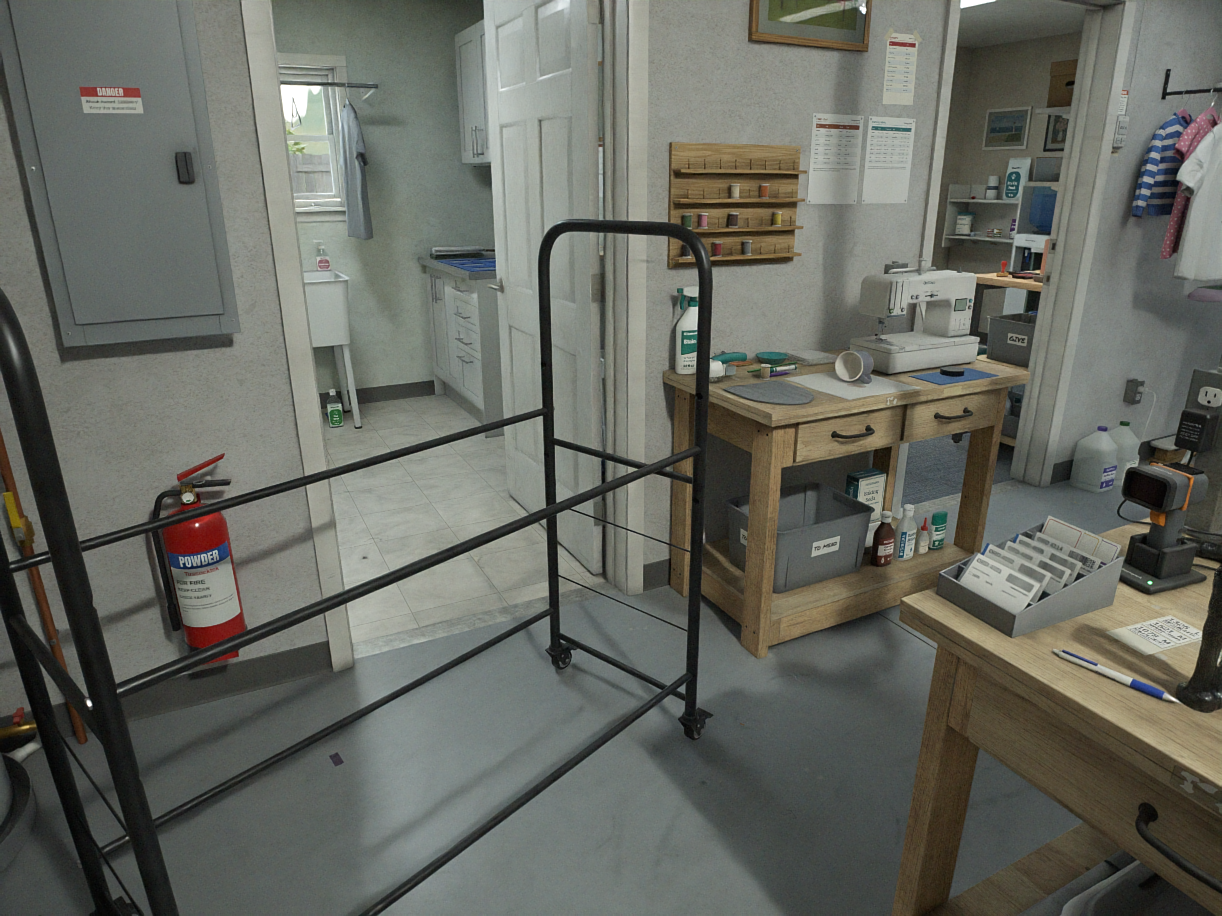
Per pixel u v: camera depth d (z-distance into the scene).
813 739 2.012
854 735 2.025
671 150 2.292
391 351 5.080
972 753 1.166
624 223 1.706
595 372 2.592
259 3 1.728
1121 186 3.305
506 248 3.128
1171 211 3.300
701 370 1.670
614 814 1.774
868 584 2.499
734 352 2.399
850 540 2.507
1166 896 1.125
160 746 1.983
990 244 6.691
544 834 1.719
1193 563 1.173
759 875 1.613
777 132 2.453
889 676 2.267
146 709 2.087
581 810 1.786
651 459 2.605
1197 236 3.102
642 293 2.387
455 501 3.527
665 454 2.625
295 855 1.660
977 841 1.689
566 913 1.529
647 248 2.367
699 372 1.673
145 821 0.951
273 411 2.016
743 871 1.623
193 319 1.793
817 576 2.494
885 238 2.784
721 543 2.788
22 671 1.238
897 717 2.092
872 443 2.287
